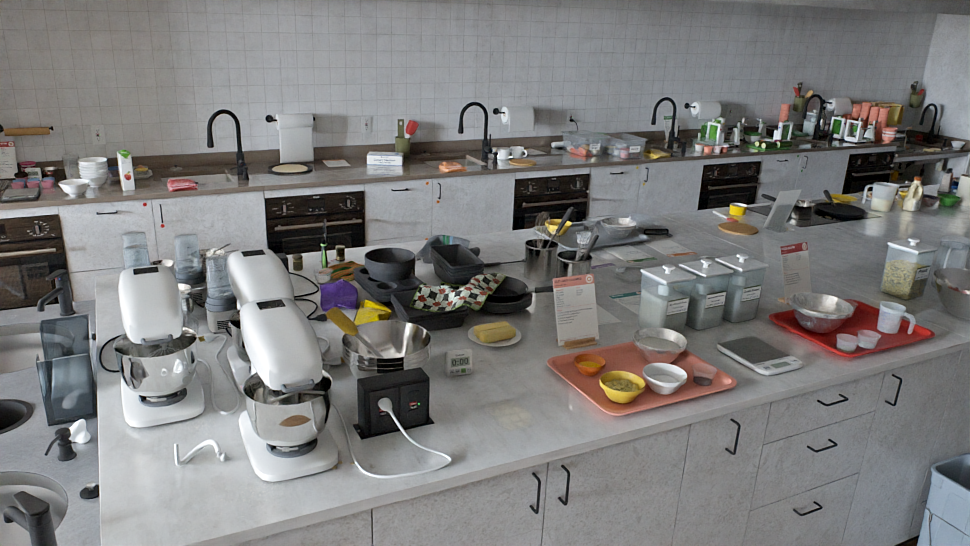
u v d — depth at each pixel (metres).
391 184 4.678
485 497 1.763
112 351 2.176
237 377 1.999
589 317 2.347
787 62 6.684
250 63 4.684
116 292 2.602
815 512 2.438
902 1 6.166
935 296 2.861
